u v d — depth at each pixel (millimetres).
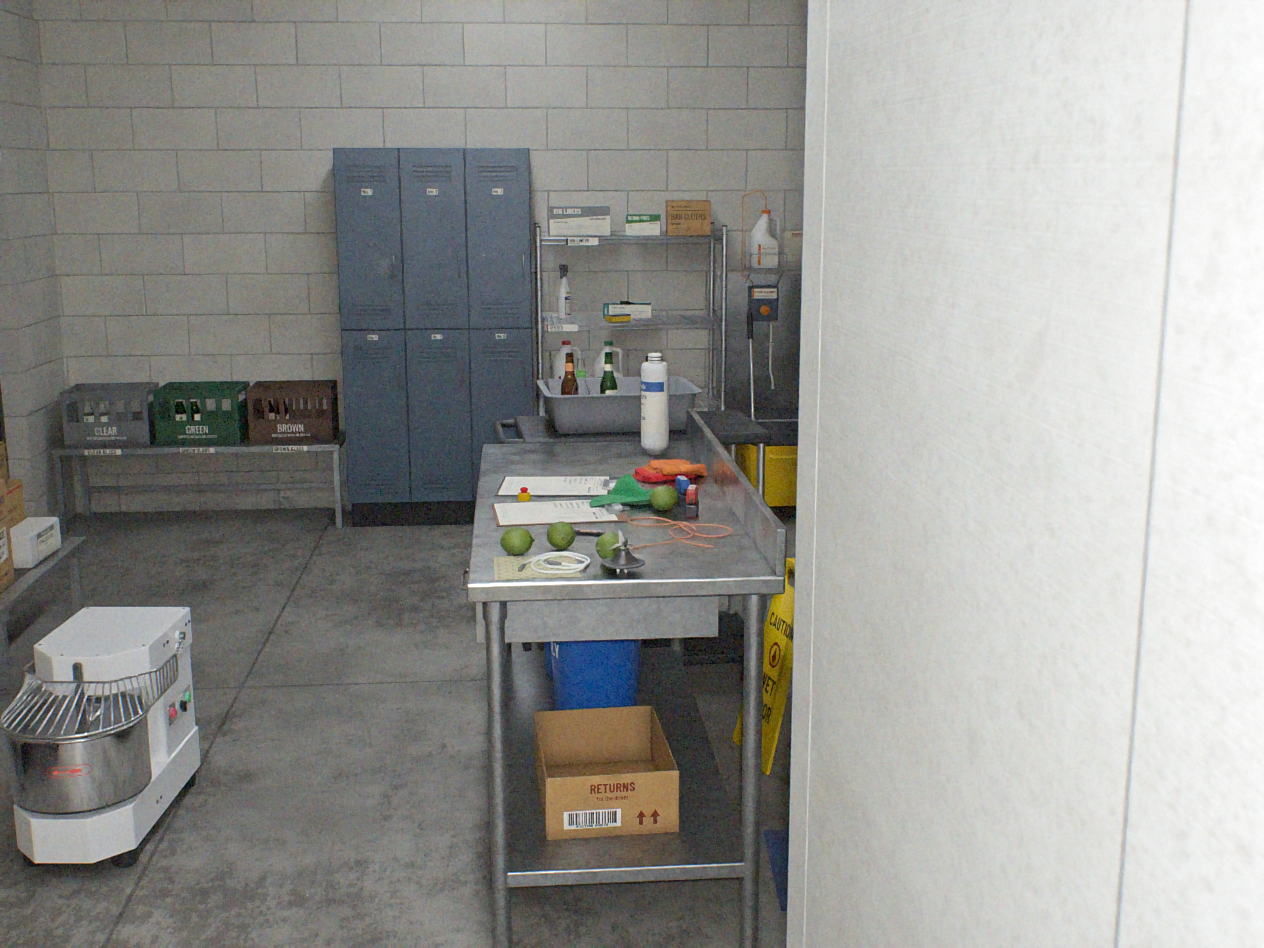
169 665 3671
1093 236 748
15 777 3411
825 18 1375
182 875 3467
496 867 2966
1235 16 597
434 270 6628
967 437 965
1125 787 722
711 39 6970
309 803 3863
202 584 5937
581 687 3707
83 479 7097
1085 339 761
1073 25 769
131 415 6735
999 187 892
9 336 6403
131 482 7185
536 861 3025
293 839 3654
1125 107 706
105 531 6826
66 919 3263
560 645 3714
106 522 7003
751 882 3021
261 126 6877
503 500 3516
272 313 7068
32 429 6563
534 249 7110
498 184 6571
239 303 7044
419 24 6840
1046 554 824
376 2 6803
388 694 4673
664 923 3240
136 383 6986
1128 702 716
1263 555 583
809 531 1498
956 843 1007
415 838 3658
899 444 1137
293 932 3205
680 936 3184
